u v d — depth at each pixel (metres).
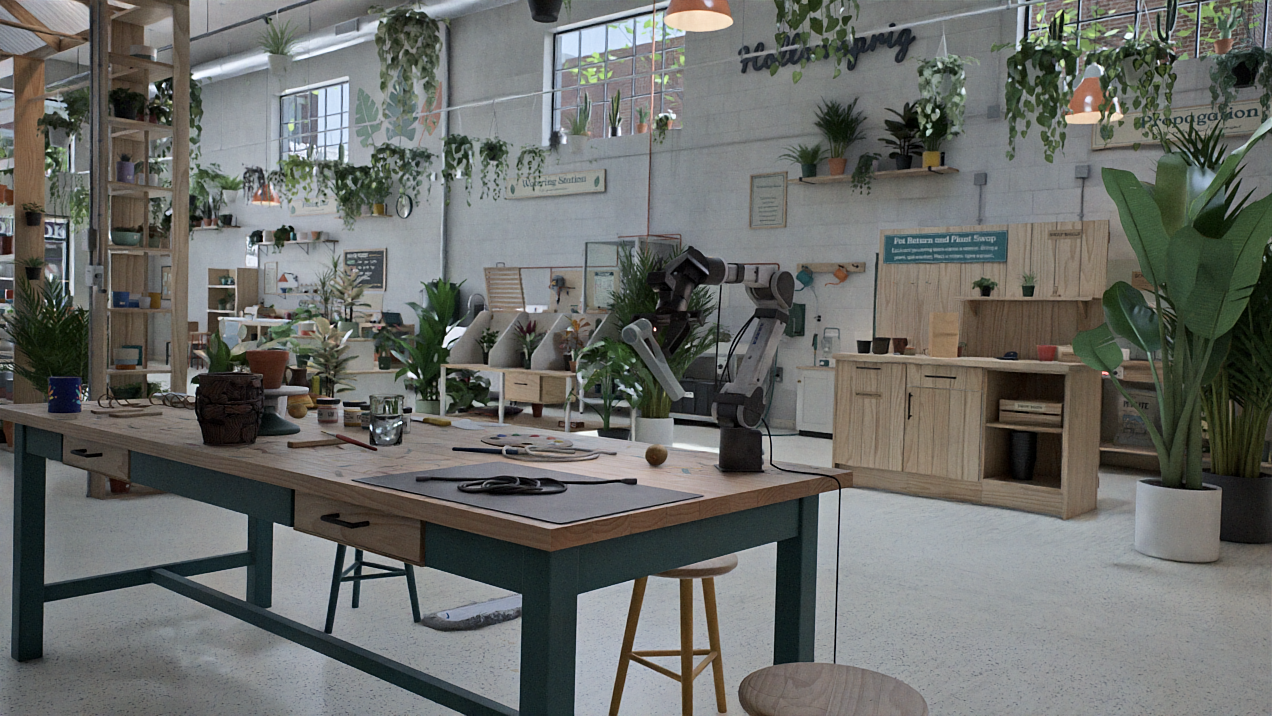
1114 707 2.931
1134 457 8.062
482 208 13.202
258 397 2.335
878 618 3.726
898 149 9.358
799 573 2.135
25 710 2.708
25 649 3.073
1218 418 5.372
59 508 5.341
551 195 12.305
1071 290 6.257
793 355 10.114
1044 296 6.362
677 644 3.361
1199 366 5.223
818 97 9.906
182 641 3.276
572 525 1.534
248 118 17.094
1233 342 5.264
